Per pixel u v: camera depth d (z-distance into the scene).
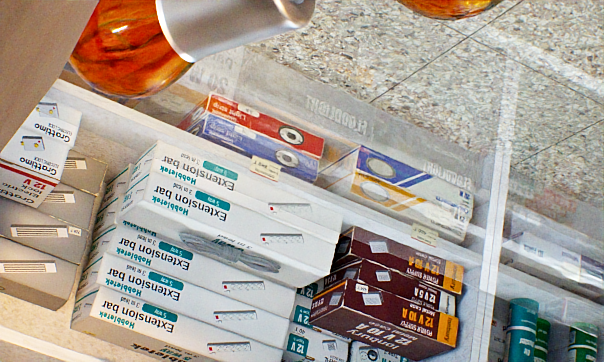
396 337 2.059
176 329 1.941
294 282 2.035
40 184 1.825
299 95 2.062
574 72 1.936
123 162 1.990
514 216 2.194
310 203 1.993
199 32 0.205
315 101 2.075
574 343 2.236
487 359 2.266
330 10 1.904
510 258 2.235
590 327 2.242
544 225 2.205
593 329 2.243
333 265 2.079
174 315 1.946
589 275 2.275
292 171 2.018
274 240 1.945
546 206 2.260
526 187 2.250
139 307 1.921
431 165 2.116
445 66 1.987
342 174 2.073
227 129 1.978
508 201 2.177
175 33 0.206
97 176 1.987
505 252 2.257
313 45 1.999
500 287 2.172
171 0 0.205
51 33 0.073
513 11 1.823
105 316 1.888
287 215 1.965
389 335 2.056
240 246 1.942
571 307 2.198
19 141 1.795
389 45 1.961
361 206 2.016
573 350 2.231
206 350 1.955
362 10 1.889
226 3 0.200
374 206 2.048
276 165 1.958
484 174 2.204
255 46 2.032
